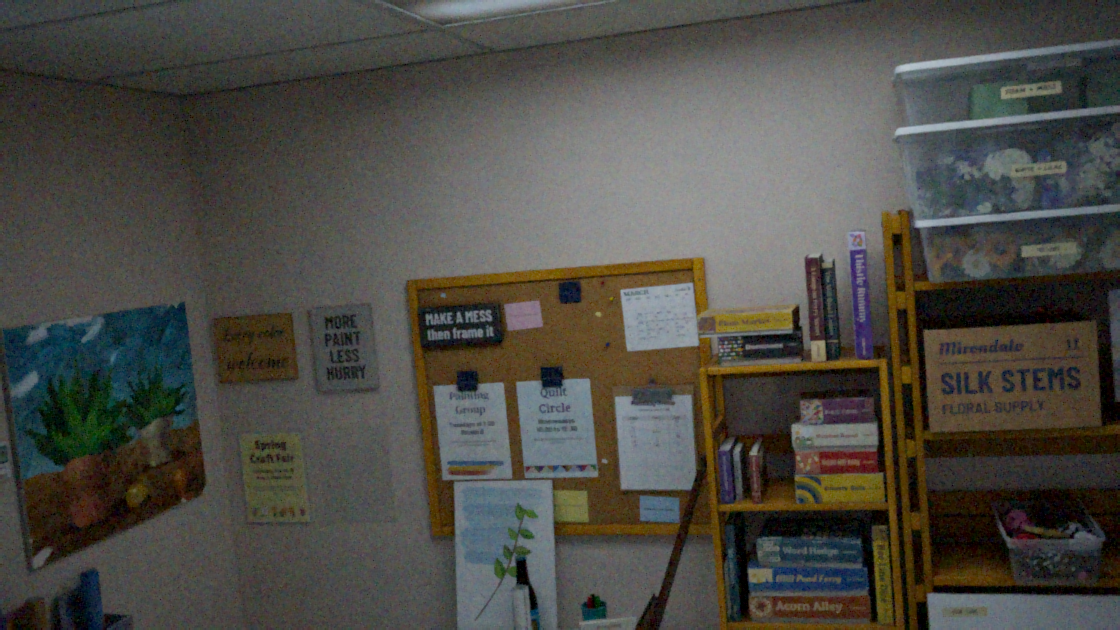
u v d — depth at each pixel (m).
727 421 2.891
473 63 2.984
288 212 3.190
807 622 2.603
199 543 3.196
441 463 3.120
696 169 2.844
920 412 2.462
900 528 2.795
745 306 2.846
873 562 2.790
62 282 2.725
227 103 3.209
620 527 2.984
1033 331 2.369
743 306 2.847
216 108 3.221
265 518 3.313
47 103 2.715
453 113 3.015
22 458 2.535
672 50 2.829
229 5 2.118
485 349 3.047
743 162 2.809
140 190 3.040
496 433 3.063
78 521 2.697
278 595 3.337
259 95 3.177
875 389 2.776
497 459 3.070
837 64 2.719
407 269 3.103
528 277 2.982
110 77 2.799
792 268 2.802
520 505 3.047
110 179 2.922
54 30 2.200
